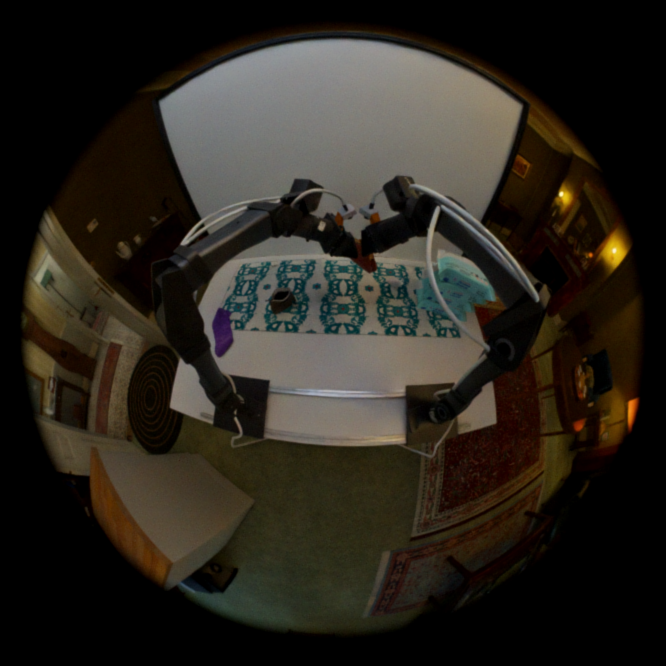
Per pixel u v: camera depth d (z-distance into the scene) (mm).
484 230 106
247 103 178
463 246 198
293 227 307
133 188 599
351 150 378
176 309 172
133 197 664
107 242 571
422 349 592
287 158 402
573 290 913
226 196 504
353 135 327
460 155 300
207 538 259
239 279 757
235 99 149
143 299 1169
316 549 605
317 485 897
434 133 260
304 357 586
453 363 563
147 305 1281
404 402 512
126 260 826
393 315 656
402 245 732
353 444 458
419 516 712
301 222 335
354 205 579
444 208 186
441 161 349
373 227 364
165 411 1052
